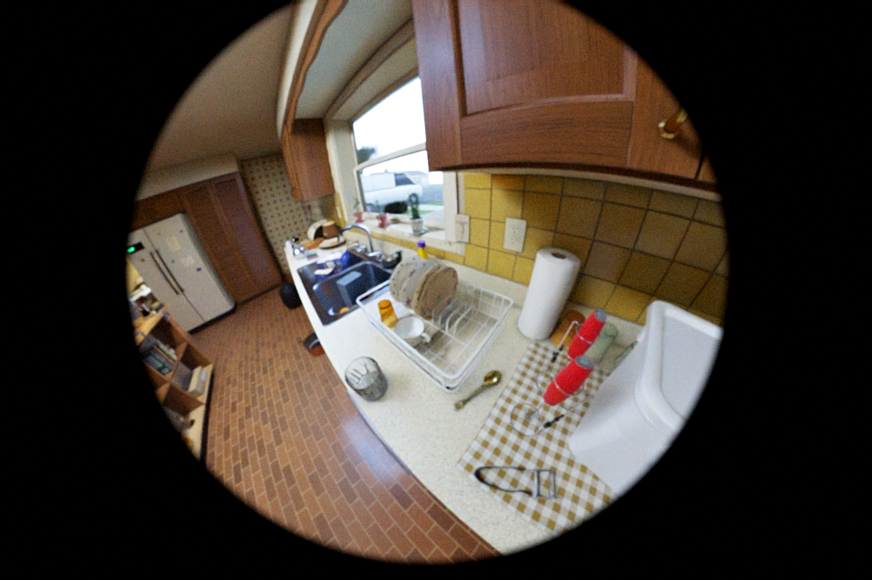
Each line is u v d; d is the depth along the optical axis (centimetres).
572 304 46.4
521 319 51.4
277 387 108.1
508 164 21.2
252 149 172.1
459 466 22.6
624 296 34.5
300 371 125.3
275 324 179.7
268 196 246.1
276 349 145.1
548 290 39.4
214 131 91.2
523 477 18.8
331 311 96.4
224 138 111.3
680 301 23.0
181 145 79.0
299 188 123.9
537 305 43.4
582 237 39.2
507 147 18.8
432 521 42.6
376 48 49.6
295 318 190.6
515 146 18.1
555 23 7.7
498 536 11.3
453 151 24.2
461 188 60.6
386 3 27.3
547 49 9.8
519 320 53.3
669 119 5.8
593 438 16.1
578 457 18.3
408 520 43.2
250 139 141.9
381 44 47.5
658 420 7.3
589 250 38.9
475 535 35.3
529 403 31.7
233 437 63.8
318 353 140.4
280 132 113.0
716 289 15.8
